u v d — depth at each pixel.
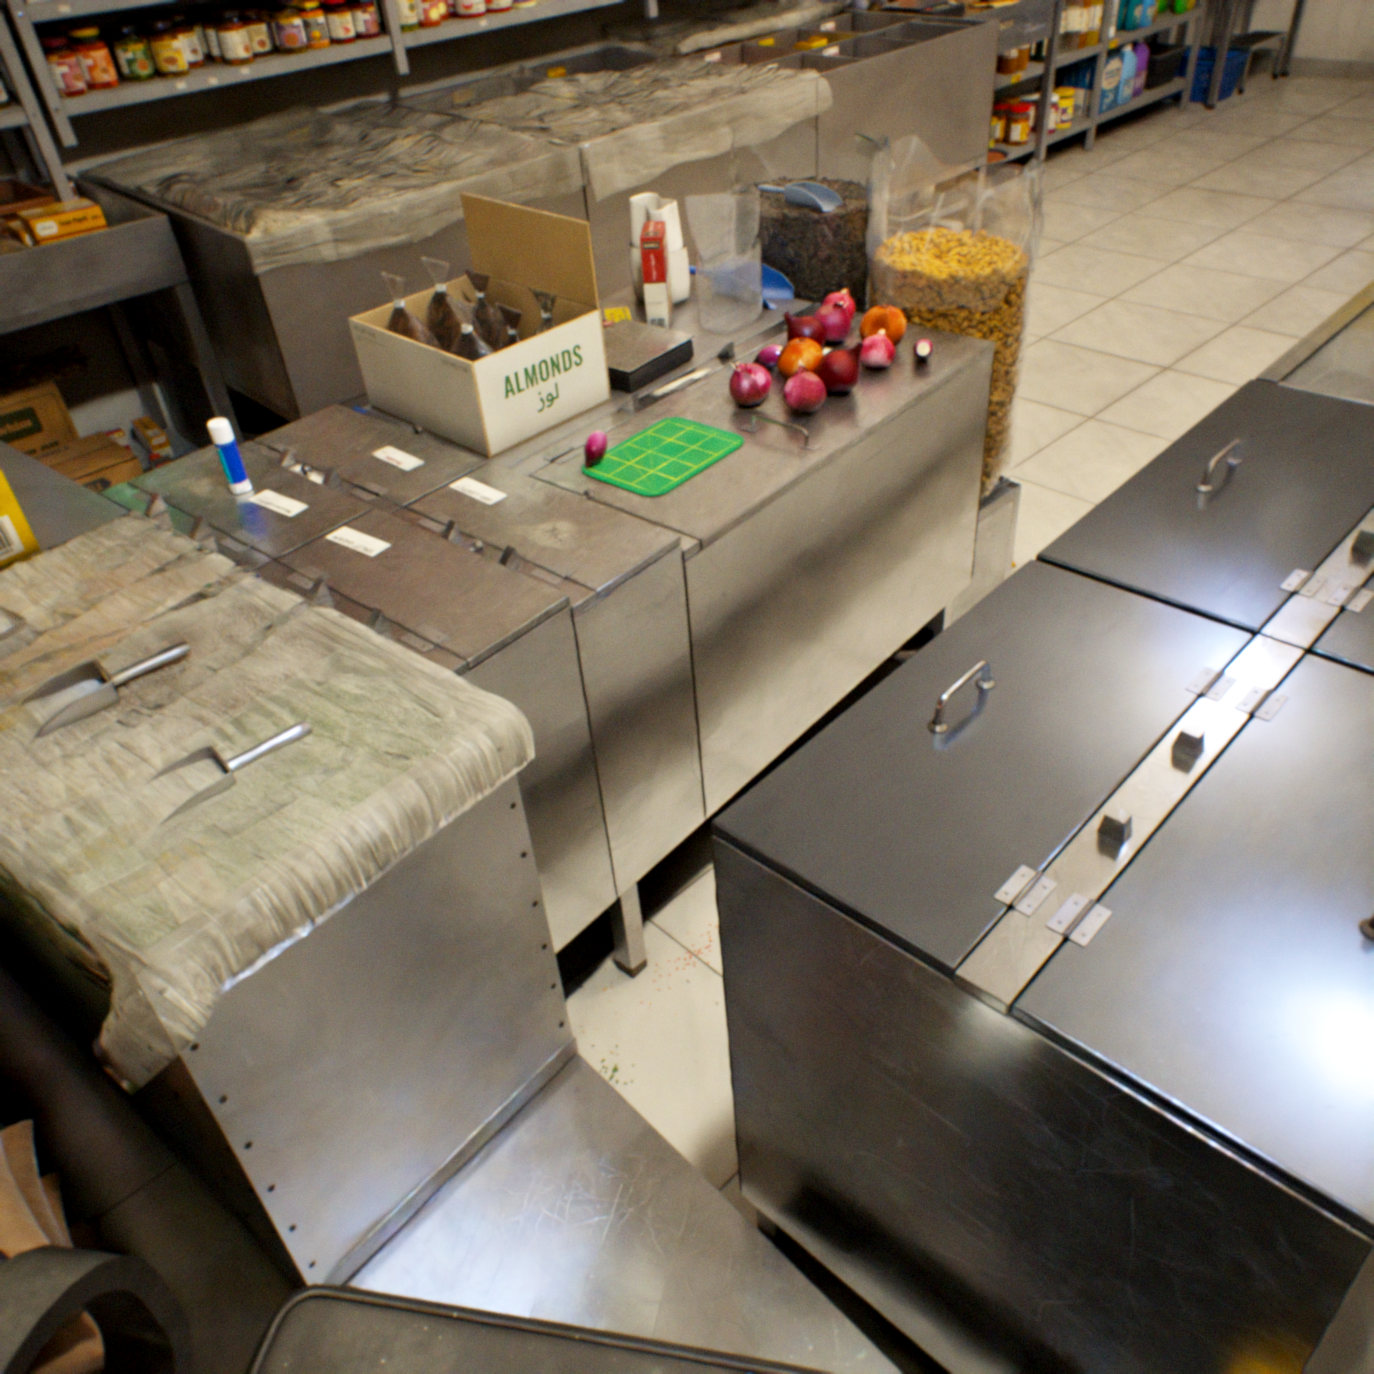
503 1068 1.545
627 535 1.639
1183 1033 0.927
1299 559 1.439
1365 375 2.043
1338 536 1.473
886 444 1.984
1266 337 3.892
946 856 1.092
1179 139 5.826
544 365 1.930
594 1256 1.439
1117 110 5.803
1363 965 0.967
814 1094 1.284
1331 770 1.147
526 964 1.498
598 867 1.773
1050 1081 0.973
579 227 1.904
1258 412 1.754
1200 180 5.281
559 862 1.693
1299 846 1.073
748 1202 1.669
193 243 2.746
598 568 1.575
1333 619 1.345
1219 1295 0.959
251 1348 1.387
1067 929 1.009
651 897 2.135
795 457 1.848
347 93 3.519
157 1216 1.524
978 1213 1.163
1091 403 3.608
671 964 2.011
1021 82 5.702
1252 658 1.293
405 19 3.244
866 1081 1.189
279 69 3.063
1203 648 1.313
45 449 3.065
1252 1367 0.974
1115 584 1.434
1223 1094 0.884
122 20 2.951
